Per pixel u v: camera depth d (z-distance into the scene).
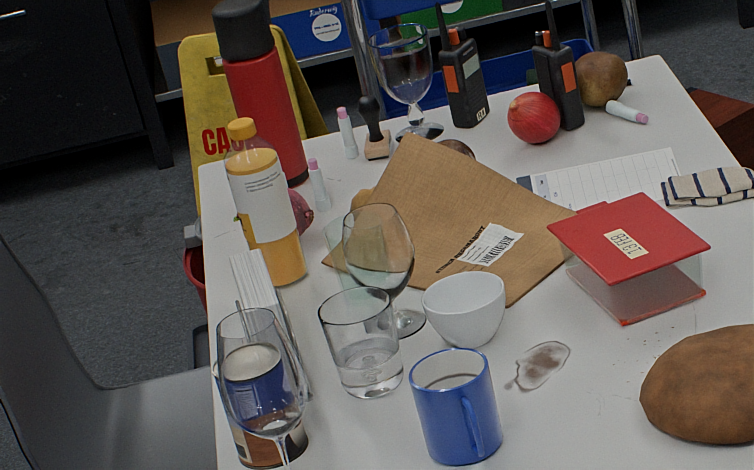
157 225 4.321
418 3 2.836
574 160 2.464
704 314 2.054
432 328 2.134
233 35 2.431
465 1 4.615
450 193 2.316
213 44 3.550
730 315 2.042
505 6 4.672
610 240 2.097
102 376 3.729
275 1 4.647
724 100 3.944
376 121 2.572
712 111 3.905
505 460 1.870
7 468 3.481
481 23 4.637
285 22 4.557
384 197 2.342
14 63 4.392
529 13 4.650
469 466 1.872
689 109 2.543
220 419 2.039
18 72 4.404
